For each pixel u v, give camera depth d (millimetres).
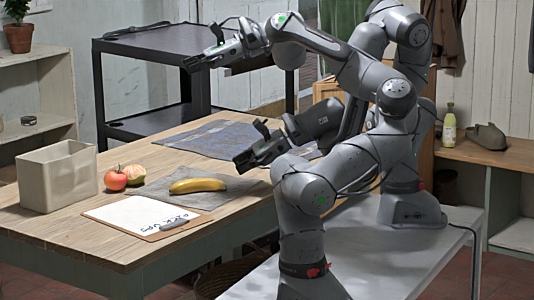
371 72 2551
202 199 2785
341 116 2793
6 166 5113
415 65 2824
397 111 2414
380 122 2447
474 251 2981
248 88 6444
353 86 2575
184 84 4642
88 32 5478
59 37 5308
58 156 2840
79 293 4187
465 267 4385
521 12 4557
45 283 4291
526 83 4631
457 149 4563
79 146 2844
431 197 3015
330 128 2810
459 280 4253
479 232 3119
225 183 2916
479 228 3116
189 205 2735
